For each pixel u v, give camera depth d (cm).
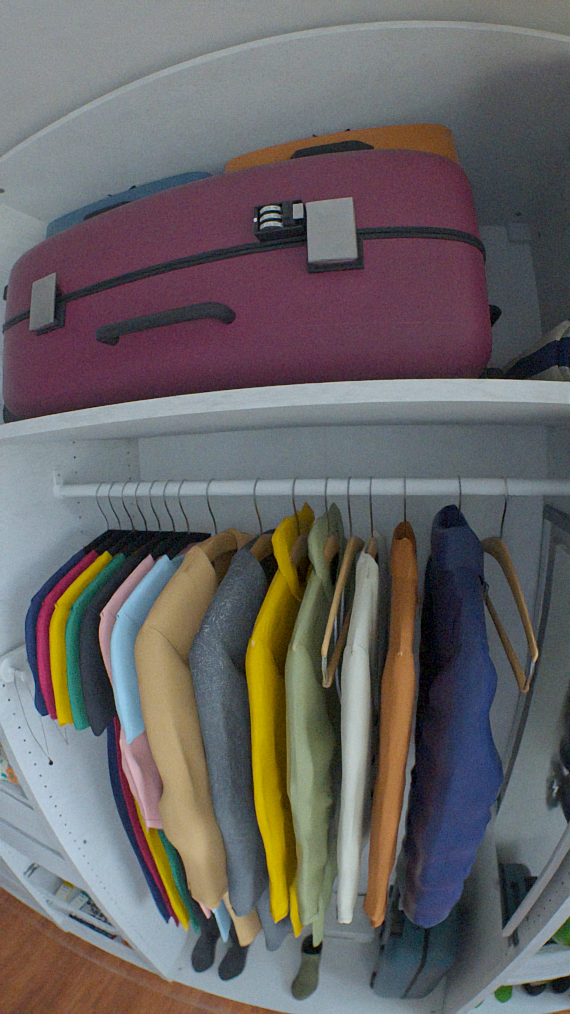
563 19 18.0
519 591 45.5
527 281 74.2
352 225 34.0
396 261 35.7
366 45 27.6
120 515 95.2
